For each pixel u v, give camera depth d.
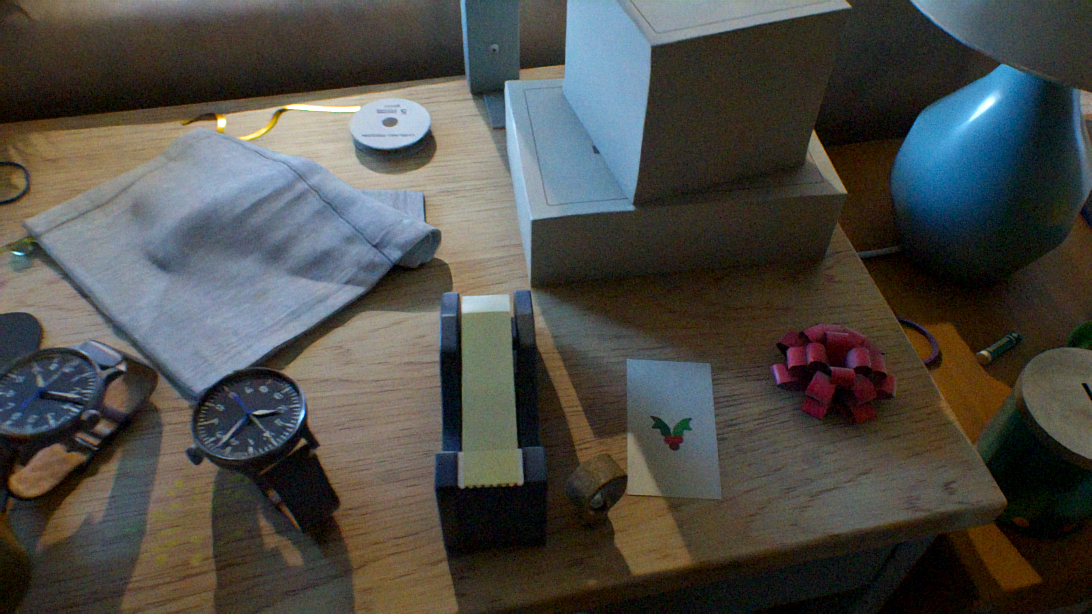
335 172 0.628
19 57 0.662
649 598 0.511
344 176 0.626
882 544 0.470
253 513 0.453
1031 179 0.646
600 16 0.498
